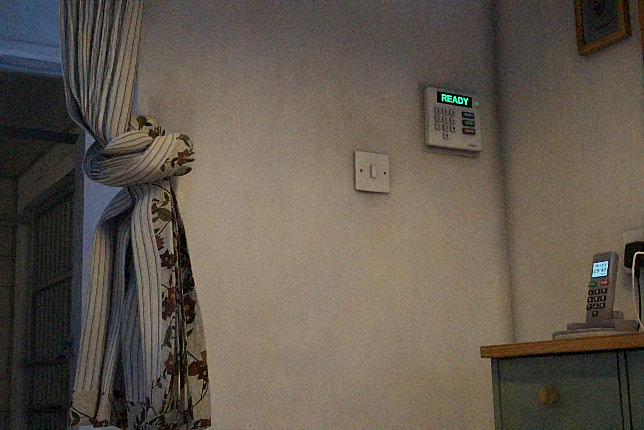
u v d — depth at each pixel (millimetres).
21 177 6963
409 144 2074
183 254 1636
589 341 1475
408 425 1943
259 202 1859
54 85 5016
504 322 2120
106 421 1635
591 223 1945
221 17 1890
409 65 2113
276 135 1906
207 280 1773
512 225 2155
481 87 2212
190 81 1829
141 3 1668
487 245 2135
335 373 1878
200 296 1760
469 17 2232
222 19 1890
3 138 5998
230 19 1900
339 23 2036
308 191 1921
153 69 1794
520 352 1609
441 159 2112
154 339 1558
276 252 1858
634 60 1876
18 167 6752
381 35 2088
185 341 1555
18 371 6623
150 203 1629
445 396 2003
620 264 1870
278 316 1835
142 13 1670
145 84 1781
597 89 1957
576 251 1976
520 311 2111
